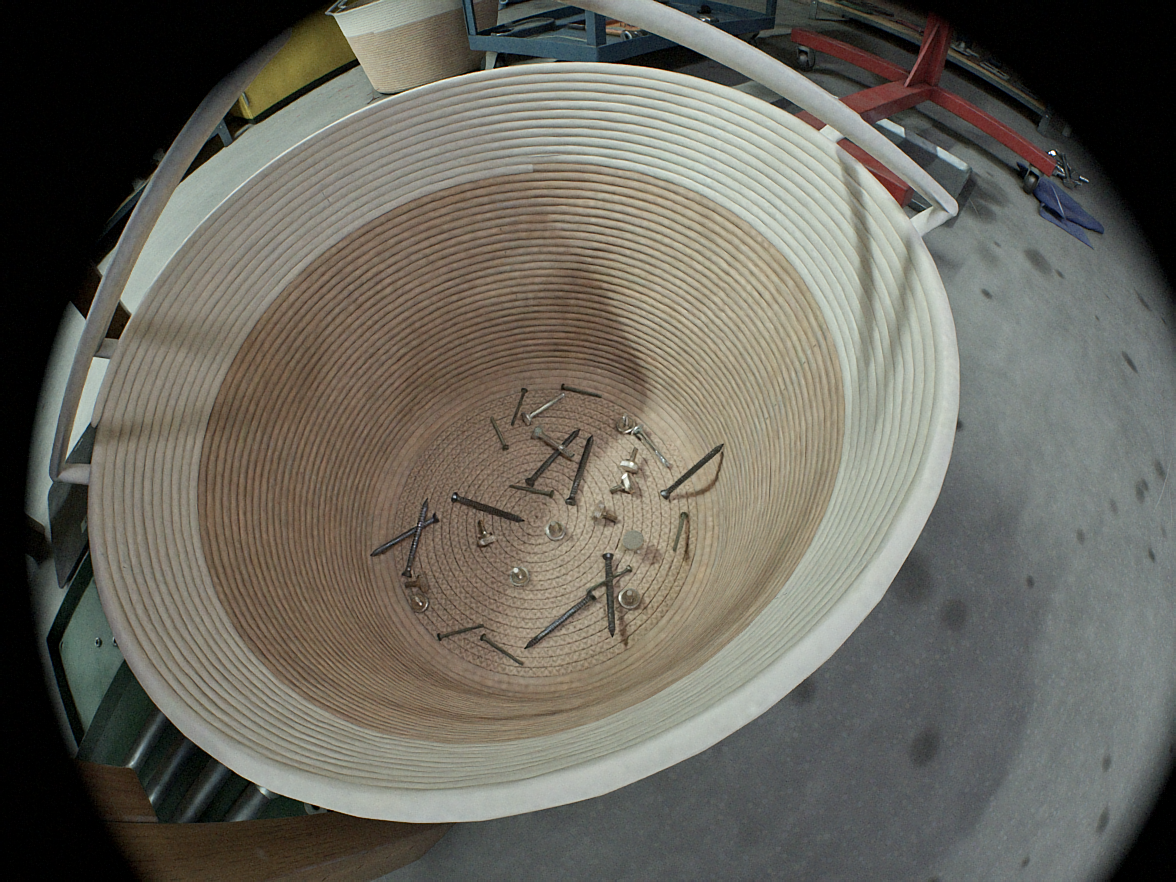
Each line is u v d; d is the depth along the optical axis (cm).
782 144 28.8
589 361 59.8
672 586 52.5
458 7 80.9
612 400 60.3
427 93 31.4
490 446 58.5
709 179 35.7
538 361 60.4
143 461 23.6
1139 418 62.4
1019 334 67.4
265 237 31.8
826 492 28.8
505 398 60.7
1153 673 46.0
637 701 25.2
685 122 32.7
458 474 57.2
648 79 30.7
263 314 35.2
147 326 23.7
